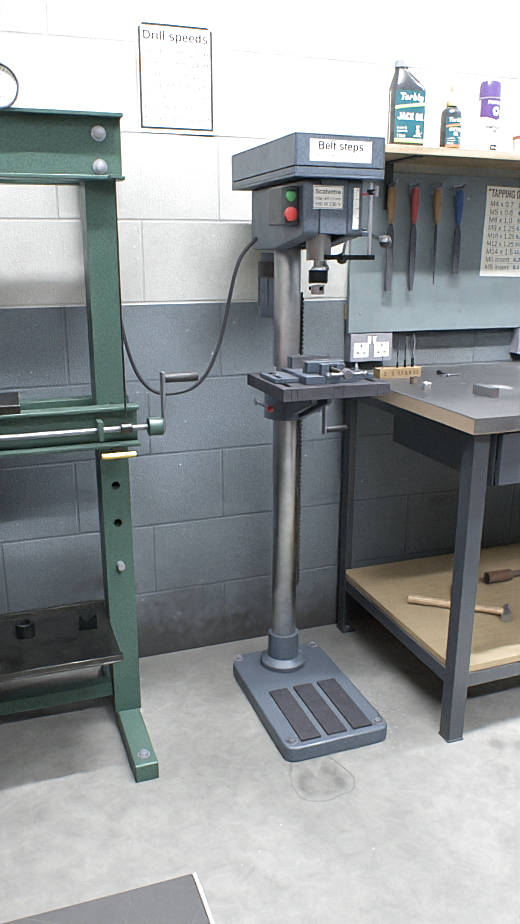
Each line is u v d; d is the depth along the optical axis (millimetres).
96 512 2247
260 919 1463
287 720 2024
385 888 1535
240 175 1947
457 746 1986
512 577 2459
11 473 2130
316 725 2004
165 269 2127
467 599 1889
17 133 1589
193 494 2338
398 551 2664
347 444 2412
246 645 2504
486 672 1985
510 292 2499
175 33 1968
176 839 1668
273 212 1743
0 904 1491
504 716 2114
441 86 2262
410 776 1872
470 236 2392
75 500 2215
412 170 2302
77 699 2028
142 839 1667
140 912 427
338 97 2164
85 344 2106
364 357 2367
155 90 1990
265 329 2276
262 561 2485
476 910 1480
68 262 2033
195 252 2143
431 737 2024
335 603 2629
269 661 2278
